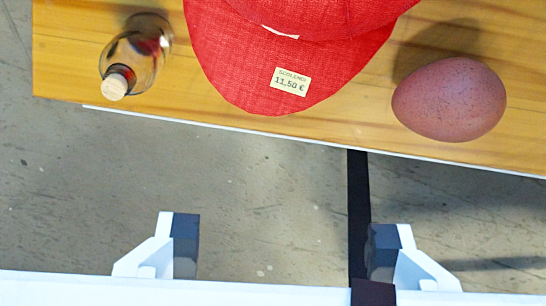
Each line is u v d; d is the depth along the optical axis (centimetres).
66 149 148.5
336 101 57.0
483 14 53.2
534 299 23.3
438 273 25.2
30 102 144.3
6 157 150.4
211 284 22.7
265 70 53.8
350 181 109.1
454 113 50.4
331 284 159.0
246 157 146.5
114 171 150.1
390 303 22.2
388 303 22.2
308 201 150.1
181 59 56.4
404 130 57.7
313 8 43.6
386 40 54.6
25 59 140.3
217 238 155.7
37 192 153.7
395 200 148.6
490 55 54.5
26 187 153.3
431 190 147.0
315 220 152.0
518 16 53.1
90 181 151.5
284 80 53.8
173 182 150.3
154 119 144.2
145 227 155.7
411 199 148.3
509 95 55.8
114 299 21.8
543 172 58.6
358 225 98.8
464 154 58.3
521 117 56.6
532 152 57.8
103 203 153.7
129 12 55.0
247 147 145.5
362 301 22.1
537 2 52.5
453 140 52.2
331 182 147.8
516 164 58.4
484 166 58.9
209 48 53.8
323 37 47.6
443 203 148.2
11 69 141.4
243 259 157.7
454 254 153.5
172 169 148.9
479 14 53.2
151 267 24.3
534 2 52.5
